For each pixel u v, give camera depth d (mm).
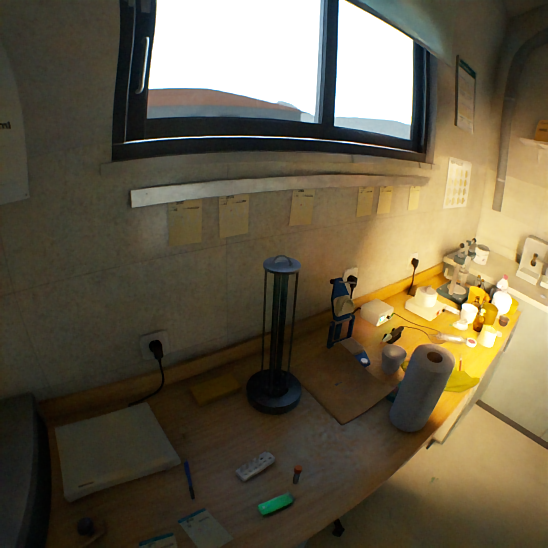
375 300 1360
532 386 1379
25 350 617
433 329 1269
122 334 796
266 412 852
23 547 387
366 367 1055
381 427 810
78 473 531
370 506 1212
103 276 711
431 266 1768
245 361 1060
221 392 894
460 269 1523
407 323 1315
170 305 858
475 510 1108
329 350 1099
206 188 781
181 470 650
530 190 1666
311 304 1213
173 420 798
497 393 1598
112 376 815
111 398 812
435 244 1702
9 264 537
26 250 558
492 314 1268
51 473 544
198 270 872
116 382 820
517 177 1730
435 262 1787
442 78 1233
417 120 1337
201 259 865
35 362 644
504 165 1703
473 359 1074
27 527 405
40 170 520
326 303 1266
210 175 788
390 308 1303
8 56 408
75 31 446
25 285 580
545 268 1665
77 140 551
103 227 670
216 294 938
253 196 888
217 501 581
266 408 845
